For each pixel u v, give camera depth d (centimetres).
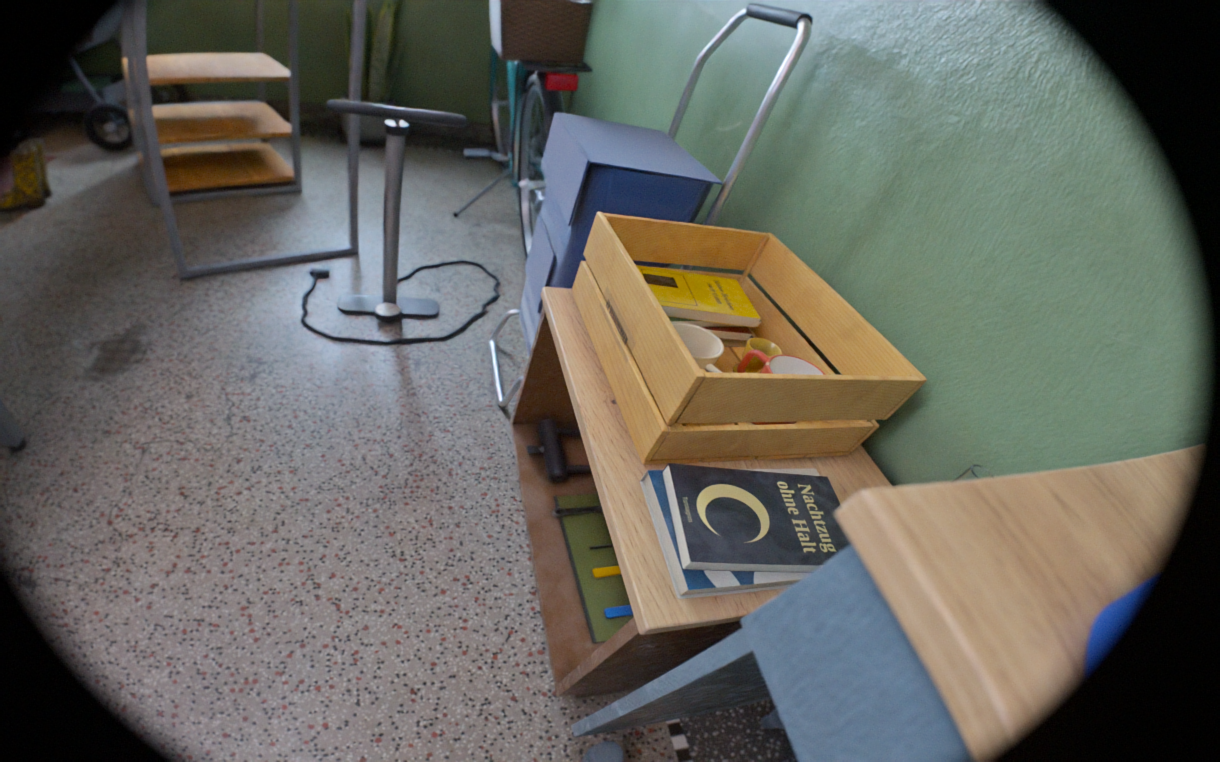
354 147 139.6
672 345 54.7
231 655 70.2
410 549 91.4
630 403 64.2
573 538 92.9
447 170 238.6
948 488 23.0
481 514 100.4
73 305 118.7
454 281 164.3
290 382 116.2
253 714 64.5
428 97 257.6
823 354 82.4
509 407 125.1
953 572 19.0
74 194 159.3
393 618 81.0
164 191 117.8
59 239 138.1
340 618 78.9
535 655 81.2
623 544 51.9
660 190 85.7
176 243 128.5
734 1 107.8
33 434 88.8
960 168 60.3
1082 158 46.3
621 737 73.4
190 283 135.7
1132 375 42.4
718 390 52.4
